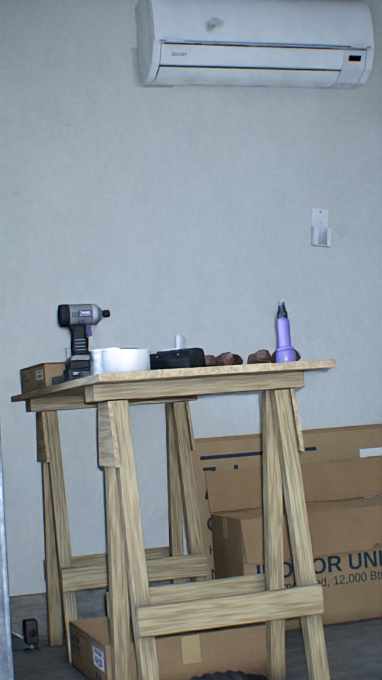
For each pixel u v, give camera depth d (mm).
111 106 3914
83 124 3878
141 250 3900
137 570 2578
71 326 3093
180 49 3806
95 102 3898
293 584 3552
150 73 3834
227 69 3896
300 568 2689
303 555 2700
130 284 3878
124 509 2604
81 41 3902
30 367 3495
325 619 3573
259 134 4071
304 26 3934
